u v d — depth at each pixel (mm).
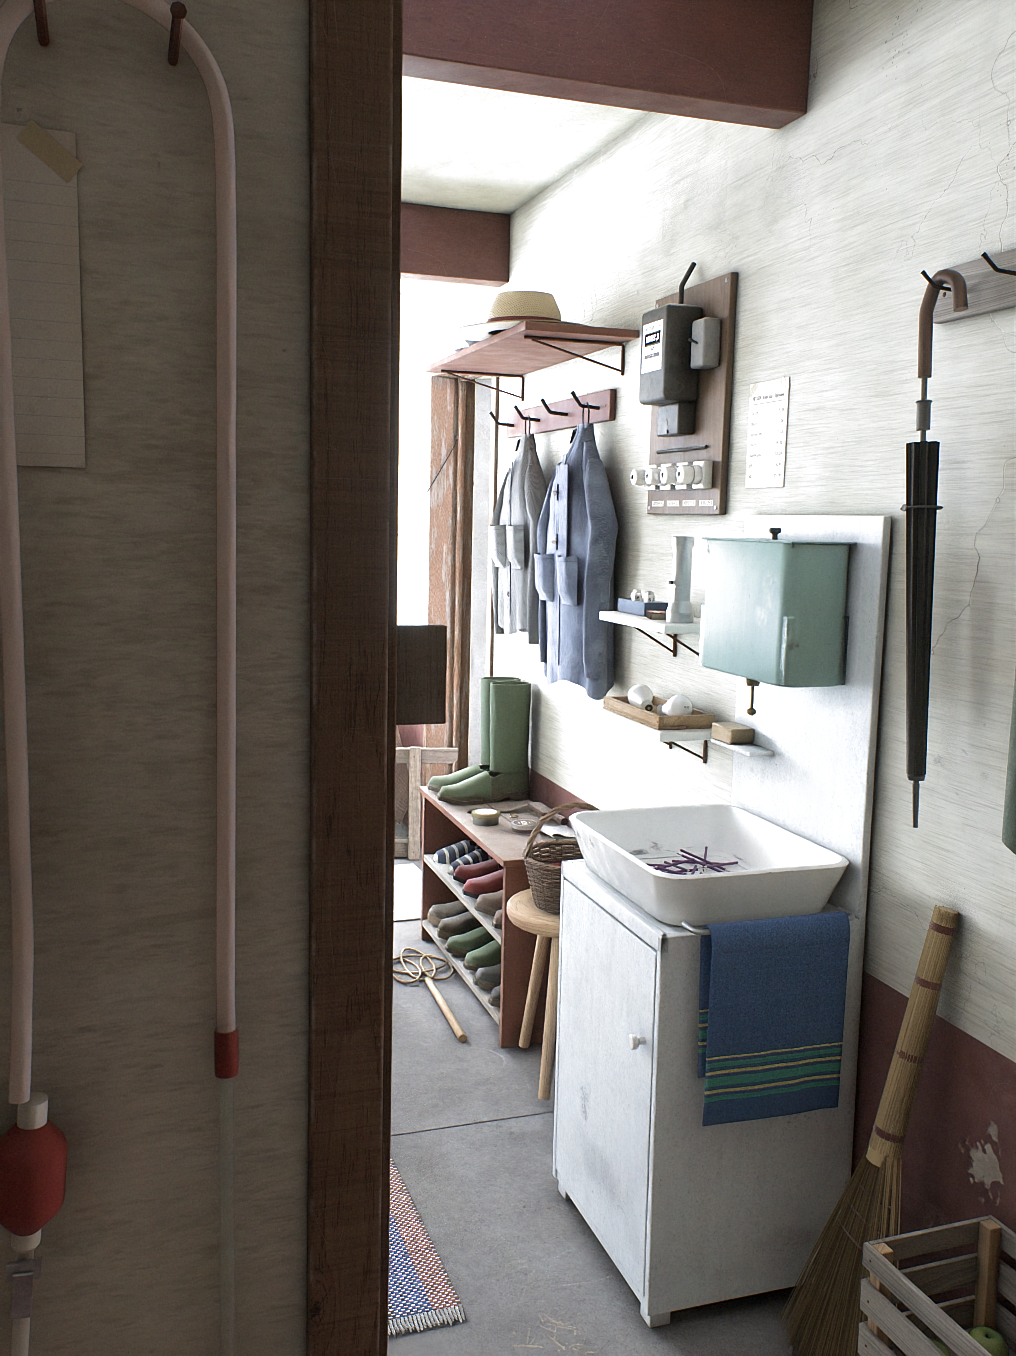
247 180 732
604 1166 2225
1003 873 1792
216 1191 808
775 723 2341
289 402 756
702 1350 2029
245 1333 828
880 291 2045
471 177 3452
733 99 2197
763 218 2398
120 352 721
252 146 730
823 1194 2148
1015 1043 1777
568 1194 2417
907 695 1875
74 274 706
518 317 2994
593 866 2304
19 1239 736
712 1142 2059
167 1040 784
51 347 707
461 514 4867
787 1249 2138
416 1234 2328
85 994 764
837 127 2158
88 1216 783
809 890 2072
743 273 2475
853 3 2110
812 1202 2143
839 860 2115
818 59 2211
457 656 4940
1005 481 1772
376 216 747
